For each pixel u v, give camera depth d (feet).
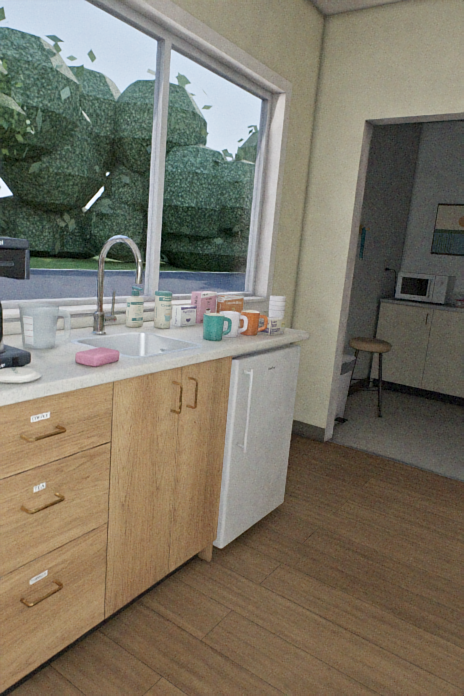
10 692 4.493
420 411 14.261
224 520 6.604
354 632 5.583
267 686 4.791
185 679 4.790
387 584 6.465
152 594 5.908
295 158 10.142
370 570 6.727
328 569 6.670
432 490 9.293
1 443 3.701
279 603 5.942
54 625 4.463
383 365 16.145
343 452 10.748
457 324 14.743
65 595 4.508
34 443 3.941
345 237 10.395
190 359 5.255
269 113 9.554
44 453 4.037
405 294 15.857
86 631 4.820
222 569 6.479
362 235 13.382
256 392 6.684
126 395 4.692
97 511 4.651
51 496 4.175
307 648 5.297
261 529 7.492
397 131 14.687
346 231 10.368
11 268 3.973
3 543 3.871
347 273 10.586
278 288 10.526
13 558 3.972
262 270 10.102
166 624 5.461
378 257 15.290
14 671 4.184
